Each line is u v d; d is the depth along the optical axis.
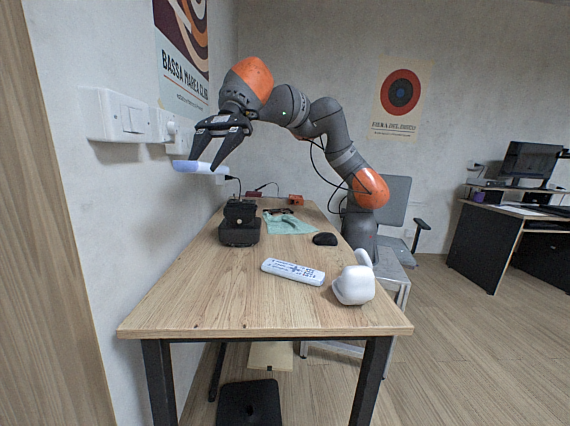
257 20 1.726
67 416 0.398
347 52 1.841
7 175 0.275
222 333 0.434
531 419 0.982
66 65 0.318
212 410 0.929
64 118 0.318
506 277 2.210
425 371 1.169
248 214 0.762
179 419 0.836
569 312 1.739
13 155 0.269
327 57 1.840
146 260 0.554
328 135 0.922
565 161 2.298
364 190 0.945
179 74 0.696
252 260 0.697
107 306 0.423
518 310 1.718
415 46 1.870
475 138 2.146
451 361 1.238
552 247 2.101
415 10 1.794
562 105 2.123
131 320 0.434
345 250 0.818
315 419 0.924
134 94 0.476
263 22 1.733
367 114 1.998
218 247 0.768
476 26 1.865
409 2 1.775
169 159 0.656
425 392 1.063
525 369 1.222
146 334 0.420
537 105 2.103
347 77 1.896
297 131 0.862
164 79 0.602
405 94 1.975
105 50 0.389
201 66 0.903
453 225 2.409
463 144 2.154
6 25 0.245
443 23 1.838
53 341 0.350
